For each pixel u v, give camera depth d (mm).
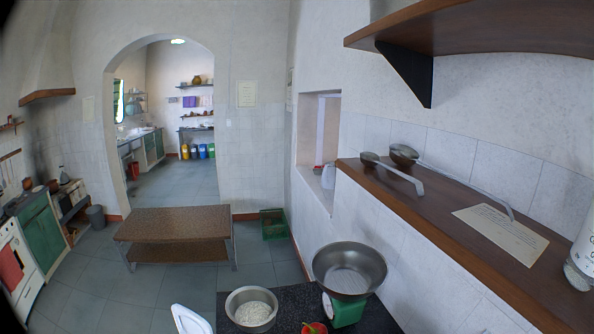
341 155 976
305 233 1708
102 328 611
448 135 410
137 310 976
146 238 1347
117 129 3243
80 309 605
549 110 179
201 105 5081
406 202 299
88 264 1126
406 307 514
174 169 4253
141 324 871
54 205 1007
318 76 1230
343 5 831
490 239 188
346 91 890
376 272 559
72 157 1562
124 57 1751
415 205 289
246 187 2526
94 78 1485
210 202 2993
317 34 1205
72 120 1459
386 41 370
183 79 4804
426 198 311
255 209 2640
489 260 155
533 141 216
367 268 595
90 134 1640
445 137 419
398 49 387
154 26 1631
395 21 270
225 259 1674
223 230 1676
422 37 305
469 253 175
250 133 2369
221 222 1791
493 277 138
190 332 739
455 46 304
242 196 2540
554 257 116
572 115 135
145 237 1355
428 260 459
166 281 1400
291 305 630
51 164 1238
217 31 1919
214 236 1575
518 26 140
